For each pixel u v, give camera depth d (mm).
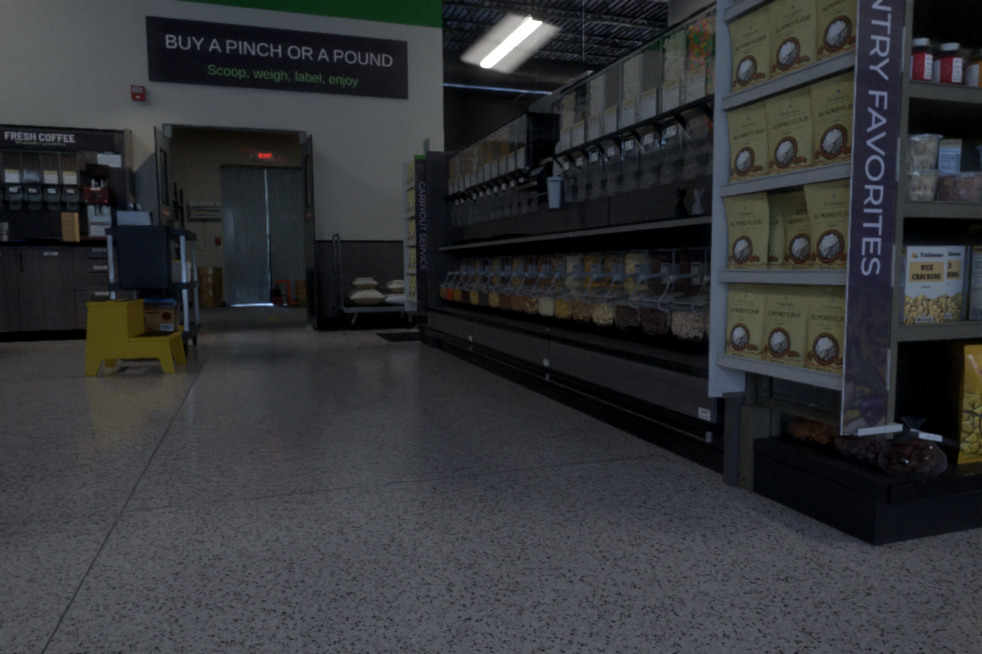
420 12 7715
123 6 6800
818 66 1566
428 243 5486
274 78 7273
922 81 1541
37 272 6278
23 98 6602
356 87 7545
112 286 4840
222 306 11953
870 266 1503
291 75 7323
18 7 6528
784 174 1672
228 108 7179
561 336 3128
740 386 1994
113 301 4311
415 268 5711
